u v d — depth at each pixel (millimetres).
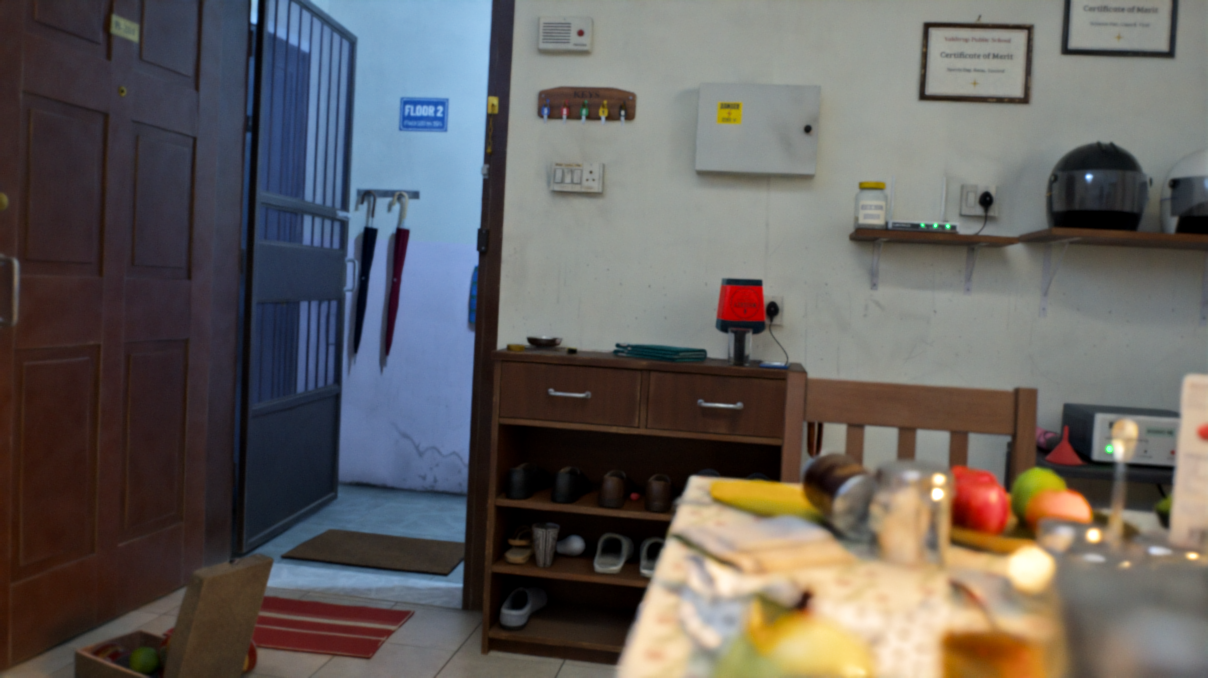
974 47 2658
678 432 2509
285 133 3510
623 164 2832
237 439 4008
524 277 2892
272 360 3518
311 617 2797
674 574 891
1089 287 2642
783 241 2768
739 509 1178
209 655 2111
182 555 2969
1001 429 1654
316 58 3749
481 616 2912
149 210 2719
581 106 2831
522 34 2865
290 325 3662
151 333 2759
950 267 2698
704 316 2812
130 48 2588
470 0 4450
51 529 2416
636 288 2840
